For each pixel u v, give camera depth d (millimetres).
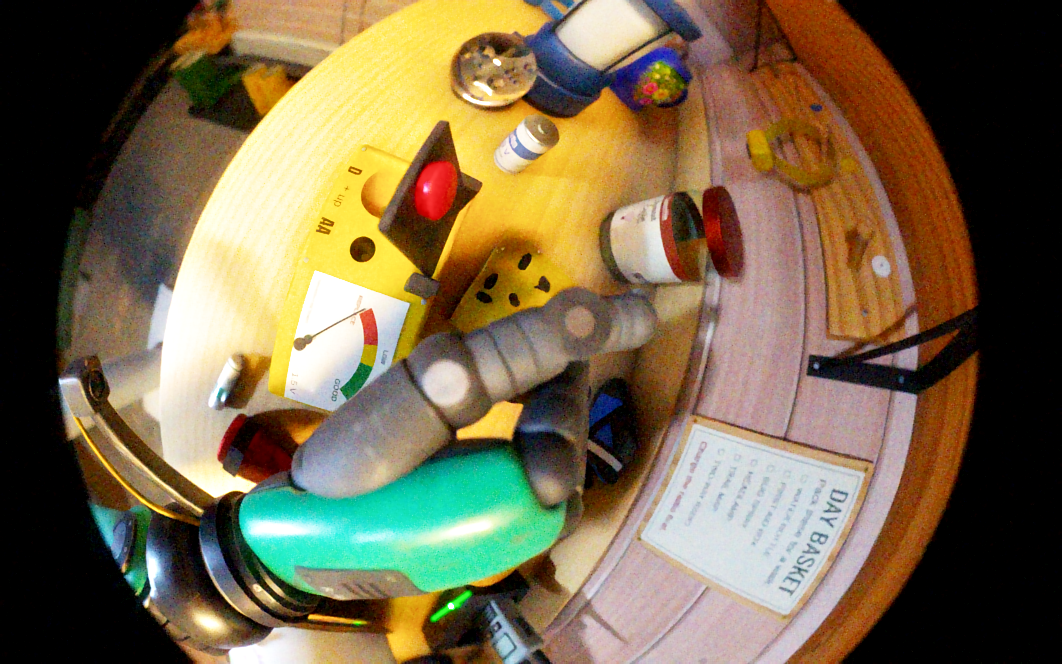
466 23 161
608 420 245
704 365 268
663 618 145
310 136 127
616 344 84
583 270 272
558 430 72
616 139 288
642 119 321
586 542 268
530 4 189
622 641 153
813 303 161
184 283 87
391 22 121
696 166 329
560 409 78
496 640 158
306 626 69
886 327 69
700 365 269
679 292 309
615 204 291
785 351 182
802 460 124
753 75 218
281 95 420
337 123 135
